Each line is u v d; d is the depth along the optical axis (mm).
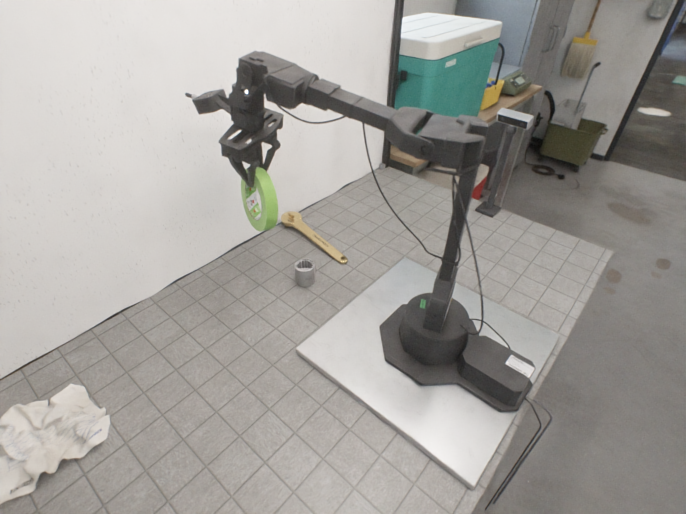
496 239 1117
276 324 864
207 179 913
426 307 775
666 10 2628
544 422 1532
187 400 721
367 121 565
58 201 701
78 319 820
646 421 1540
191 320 871
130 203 796
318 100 575
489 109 1884
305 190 1201
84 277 795
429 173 2422
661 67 5813
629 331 1892
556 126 3086
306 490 607
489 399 702
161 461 638
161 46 714
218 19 772
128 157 757
